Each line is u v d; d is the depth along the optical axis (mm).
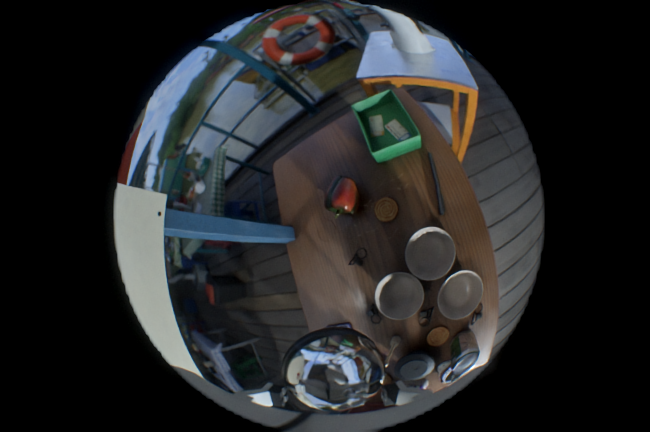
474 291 230
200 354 1280
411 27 198
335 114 1547
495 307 201
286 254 1633
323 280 436
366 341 104
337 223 436
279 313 1608
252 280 1883
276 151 1921
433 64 301
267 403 58
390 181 379
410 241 299
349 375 74
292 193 528
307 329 1411
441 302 257
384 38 398
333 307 411
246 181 2183
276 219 1761
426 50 297
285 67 3173
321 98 1613
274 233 433
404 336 309
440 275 259
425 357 237
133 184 2667
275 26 577
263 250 1817
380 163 395
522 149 546
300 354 91
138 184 3503
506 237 696
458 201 294
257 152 2110
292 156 552
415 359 245
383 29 1340
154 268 146
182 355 110
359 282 387
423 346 279
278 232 447
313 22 621
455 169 300
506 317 524
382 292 329
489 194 806
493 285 220
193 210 1421
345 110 1492
